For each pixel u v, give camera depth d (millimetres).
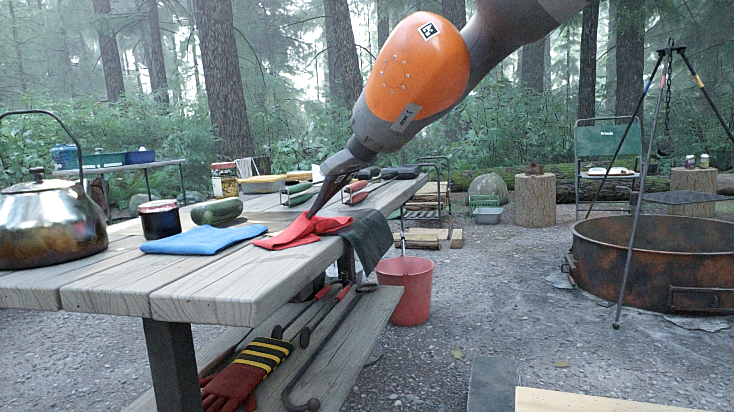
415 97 575
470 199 4742
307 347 1262
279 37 17256
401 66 564
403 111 596
